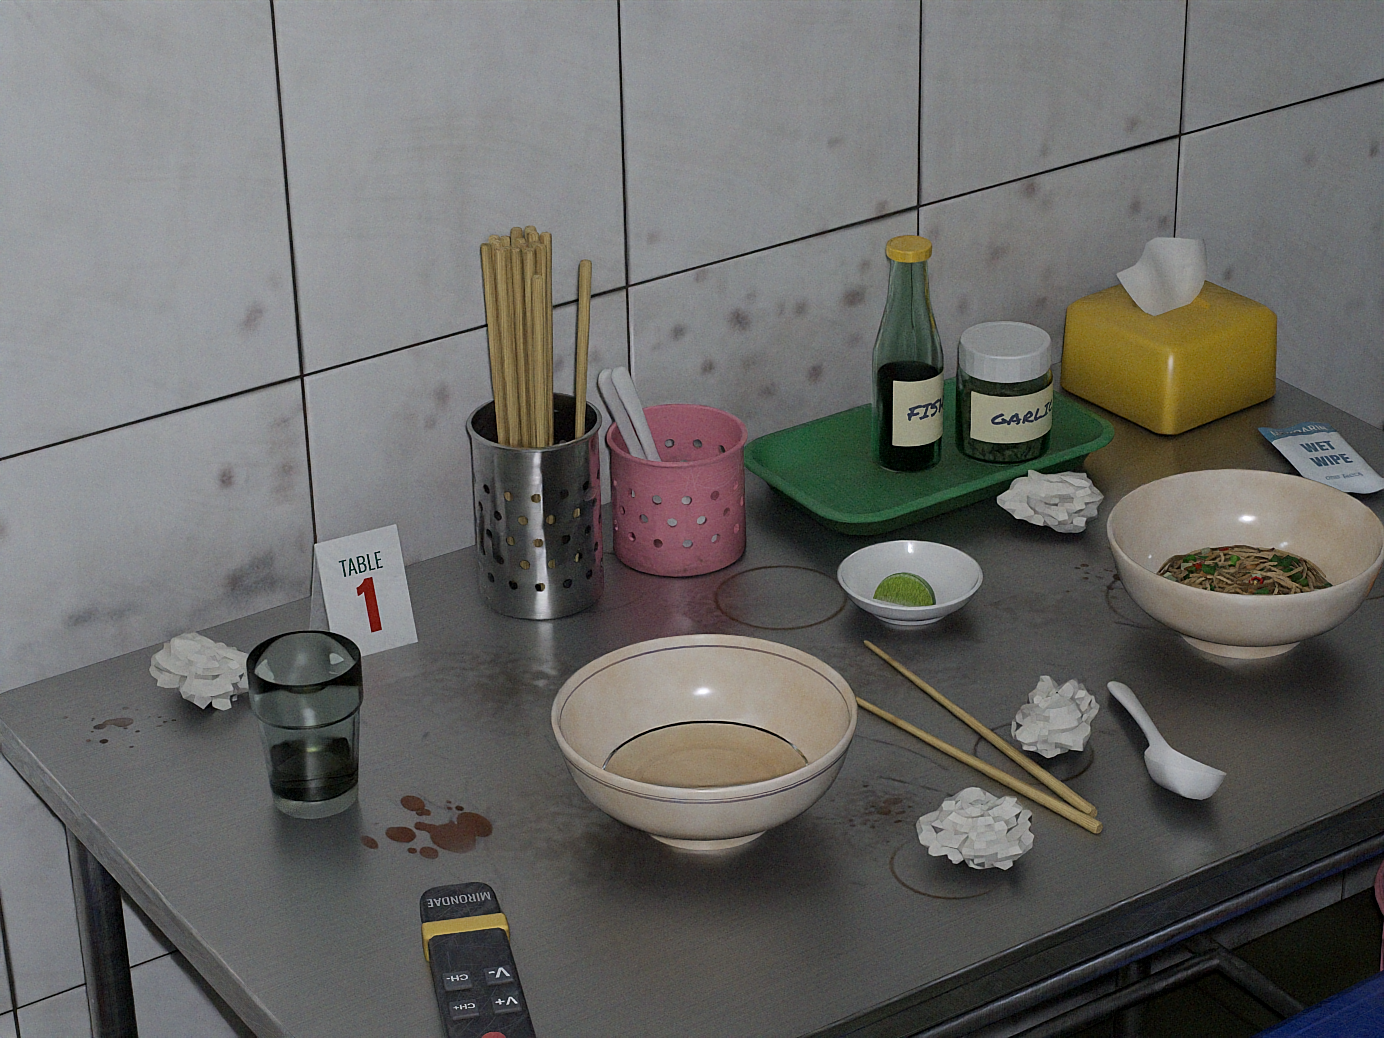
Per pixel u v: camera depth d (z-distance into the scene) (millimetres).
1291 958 2833
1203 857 1797
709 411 2138
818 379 2311
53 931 2119
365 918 1759
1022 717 1886
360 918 1759
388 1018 1676
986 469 2230
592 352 2187
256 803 1867
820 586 2089
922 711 1945
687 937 1737
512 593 2050
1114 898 1762
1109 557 2117
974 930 1738
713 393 2261
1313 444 2241
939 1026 1773
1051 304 2414
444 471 2155
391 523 2146
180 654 1962
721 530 2099
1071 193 2382
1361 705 1941
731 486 2092
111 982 2049
